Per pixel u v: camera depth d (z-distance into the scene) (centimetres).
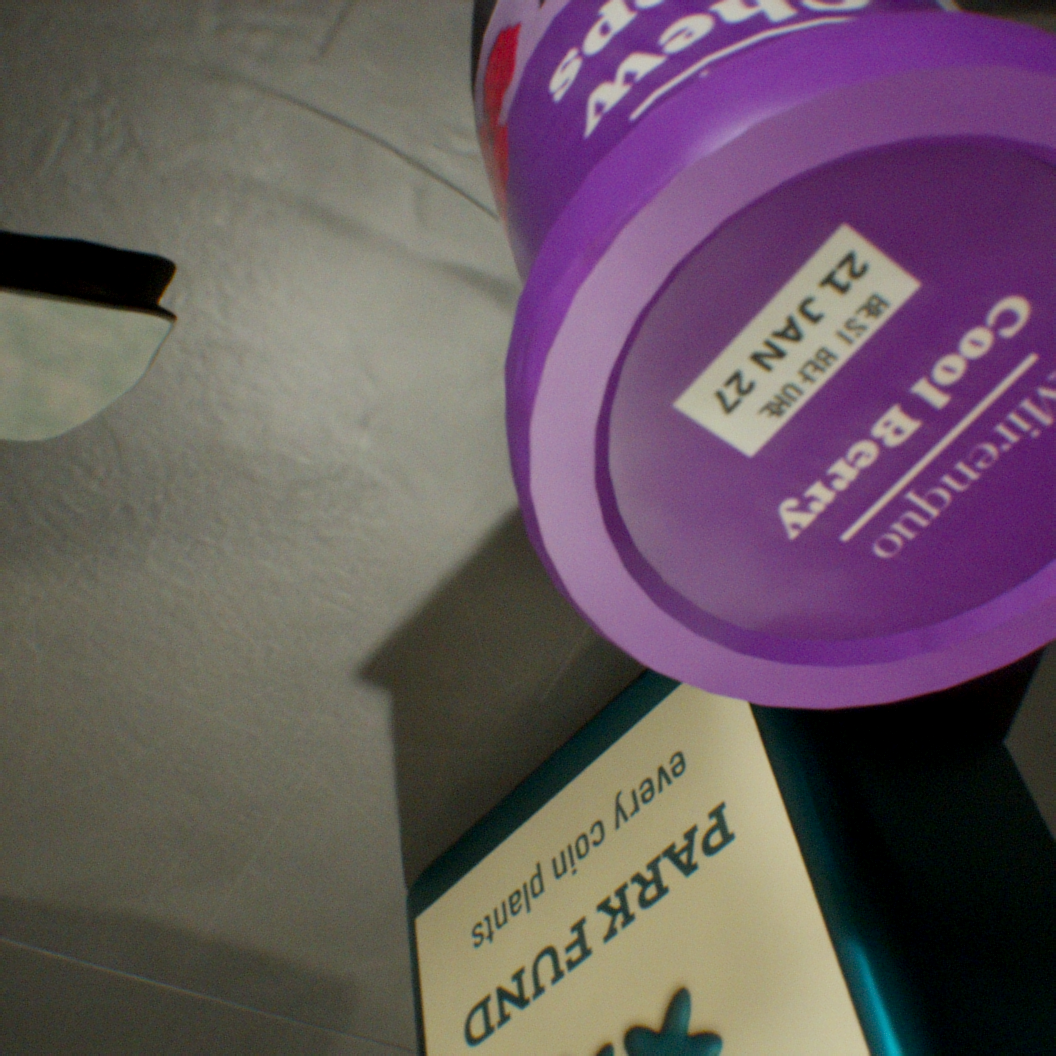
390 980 27.6
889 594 13.1
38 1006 26.8
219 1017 27.6
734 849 19.7
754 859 19.3
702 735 21.4
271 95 17.4
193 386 19.6
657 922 20.2
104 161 17.6
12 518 20.5
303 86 17.4
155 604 21.7
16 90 17.0
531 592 22.5
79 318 17.9
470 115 17.9
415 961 24.3
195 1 16.6
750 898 19.0
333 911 26.2
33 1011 26.9
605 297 10.8
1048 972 19.5
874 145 10.3
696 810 20.7
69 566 21.1
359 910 26.3
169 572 21.4
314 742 23.7
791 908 18.4
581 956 21.0
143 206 18.0
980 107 10.3
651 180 10.4
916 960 17.2
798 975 17.8
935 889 18.8
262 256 18.6
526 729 24.2
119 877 25.0
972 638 13.3
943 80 10.1
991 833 21.7
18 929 25.5
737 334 11.3
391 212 18.5
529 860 23.1
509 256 19.1
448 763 24.4
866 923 17.6
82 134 17.4
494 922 23.0
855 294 11.2
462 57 17.5
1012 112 10.3
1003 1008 17.7
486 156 16.7
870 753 20.5
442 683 23.3
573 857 22.3
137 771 23.6
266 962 26.8
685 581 12.7
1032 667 24.9
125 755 23.4
